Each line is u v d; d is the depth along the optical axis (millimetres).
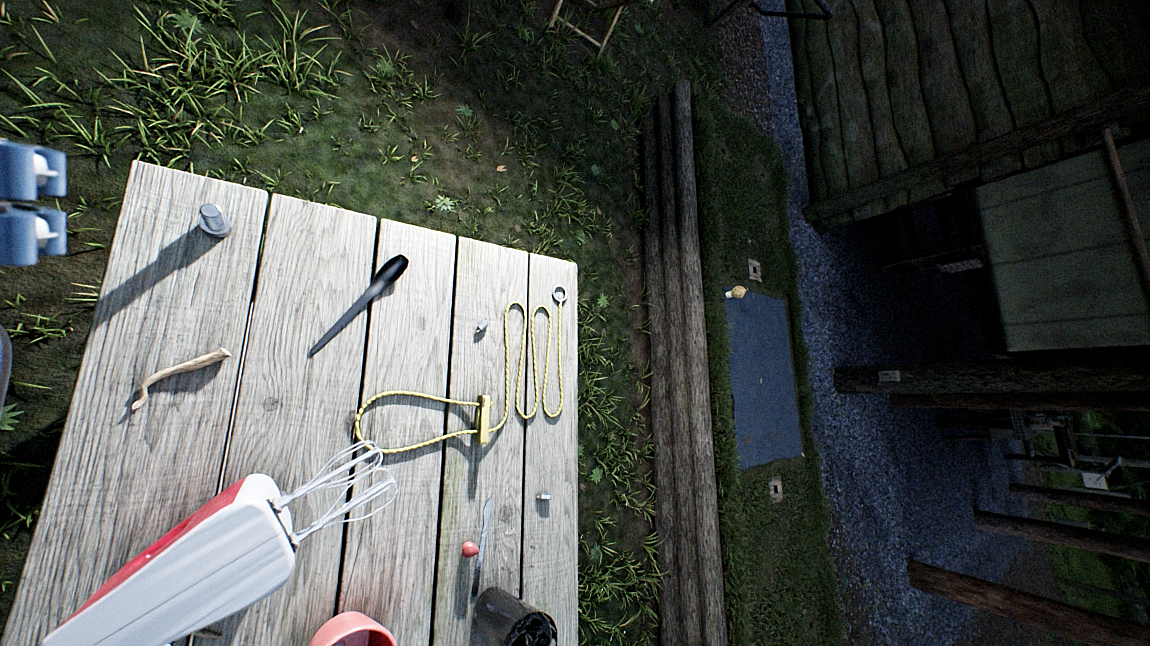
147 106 1070
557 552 779
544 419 810
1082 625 2851
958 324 6482
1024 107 2610
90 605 327
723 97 2988
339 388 607
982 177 2724
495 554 707
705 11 3032
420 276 707
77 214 967
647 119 2240
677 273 1956
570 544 799
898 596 3406
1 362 833
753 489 1814
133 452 475
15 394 876
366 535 597
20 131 932
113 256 491
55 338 918
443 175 1538
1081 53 2456
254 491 422
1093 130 2355
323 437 585
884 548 3402
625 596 1730
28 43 972
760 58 3502
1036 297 2413
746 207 2184
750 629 1645
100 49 1039
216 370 528
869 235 4542
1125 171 2252
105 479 460
